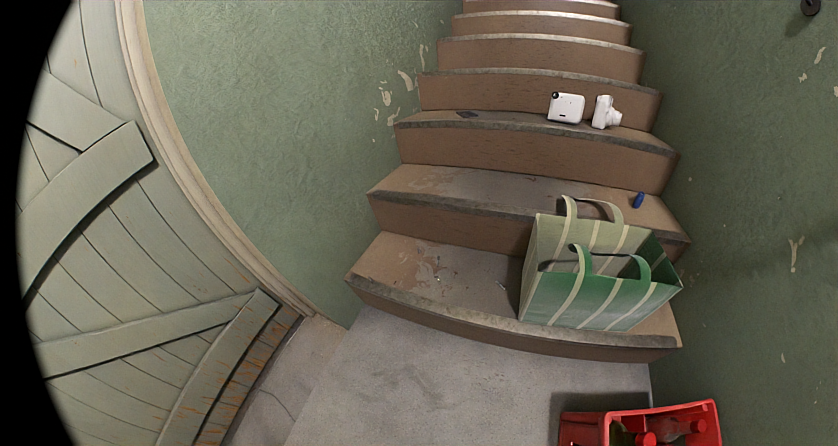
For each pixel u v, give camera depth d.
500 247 0.634
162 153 0.146
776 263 0.158
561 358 0.539
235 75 0.185
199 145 0.163
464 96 0.795
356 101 0.510
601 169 0.612
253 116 0.250
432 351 0.574
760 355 0.139
